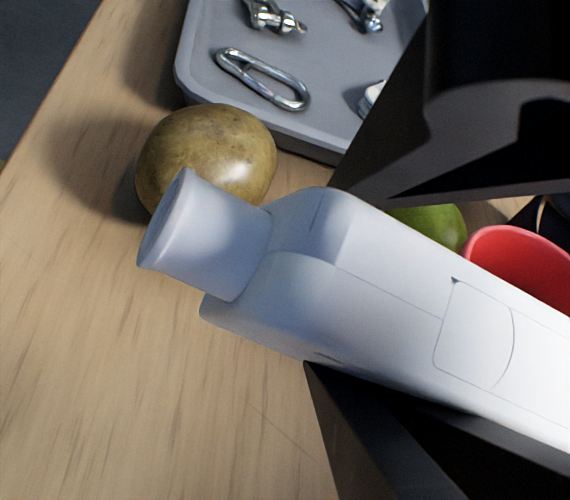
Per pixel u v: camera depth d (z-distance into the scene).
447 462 0.097
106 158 0.360
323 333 0.091
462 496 0.073
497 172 0.094
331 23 0.612
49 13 1.840
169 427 0.270
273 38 0.538
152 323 0.301
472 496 0.094
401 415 0.105
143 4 0.489
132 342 0.289
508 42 0.052
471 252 0.316
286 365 0.319
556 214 0.481
